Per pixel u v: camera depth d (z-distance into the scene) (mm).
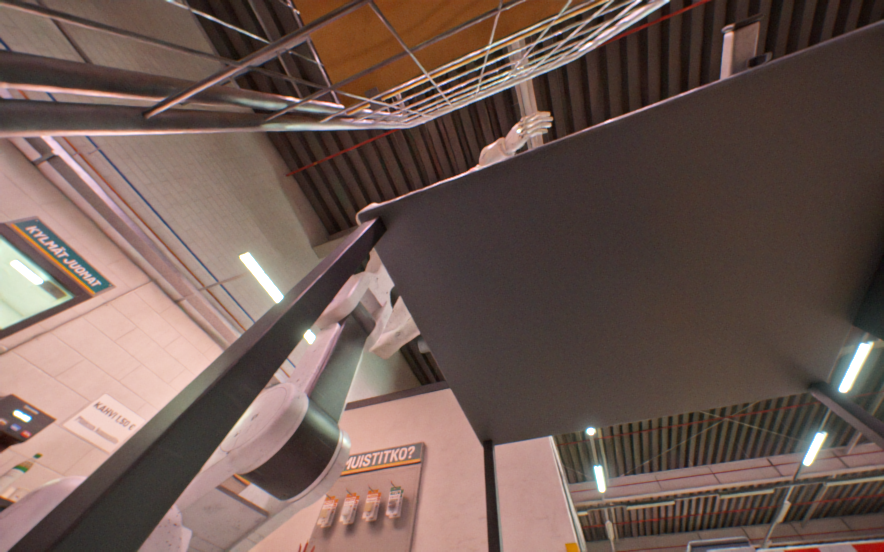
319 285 367
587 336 795
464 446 2770
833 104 507
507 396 934
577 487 10673
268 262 4220
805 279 688
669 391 903
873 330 708
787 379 864
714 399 918
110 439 2244
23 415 1651
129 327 2540
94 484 161
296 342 305
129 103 3045
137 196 2877
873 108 509
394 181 5360
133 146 2967
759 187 582
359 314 892
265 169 4698
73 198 2429
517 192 598
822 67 481
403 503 2470
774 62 483
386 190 5323
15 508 238
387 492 2598
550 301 737
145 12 3496
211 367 243
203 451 199
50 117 171
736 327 767
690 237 640
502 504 2253
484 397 939
